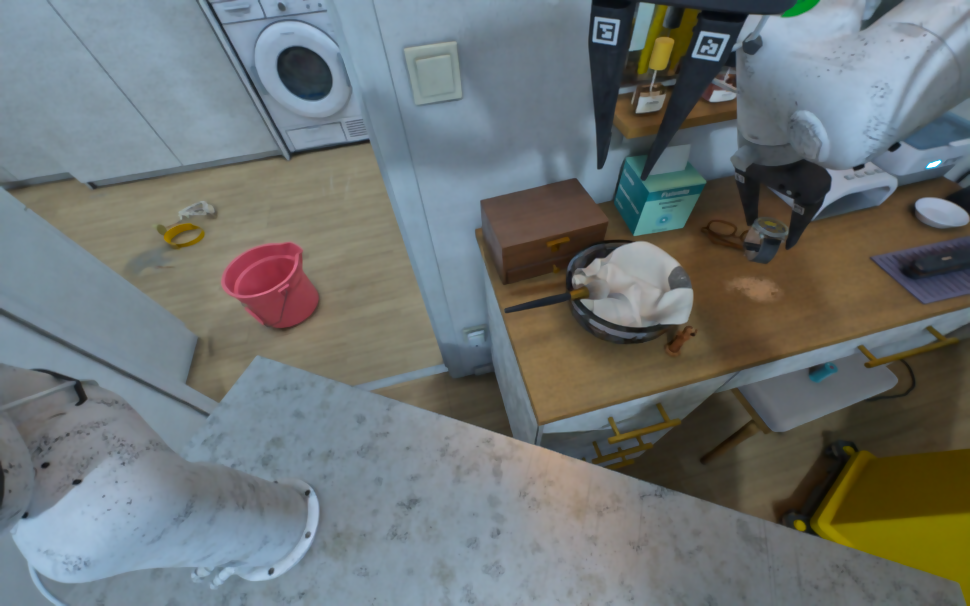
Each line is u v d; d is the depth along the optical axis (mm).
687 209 749
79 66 1824
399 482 542
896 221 777
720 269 720
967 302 651
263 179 2286
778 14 160
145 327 1338
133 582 484
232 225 2035
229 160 2392
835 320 640
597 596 455
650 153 261
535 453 558
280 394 634
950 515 733
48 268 1055
